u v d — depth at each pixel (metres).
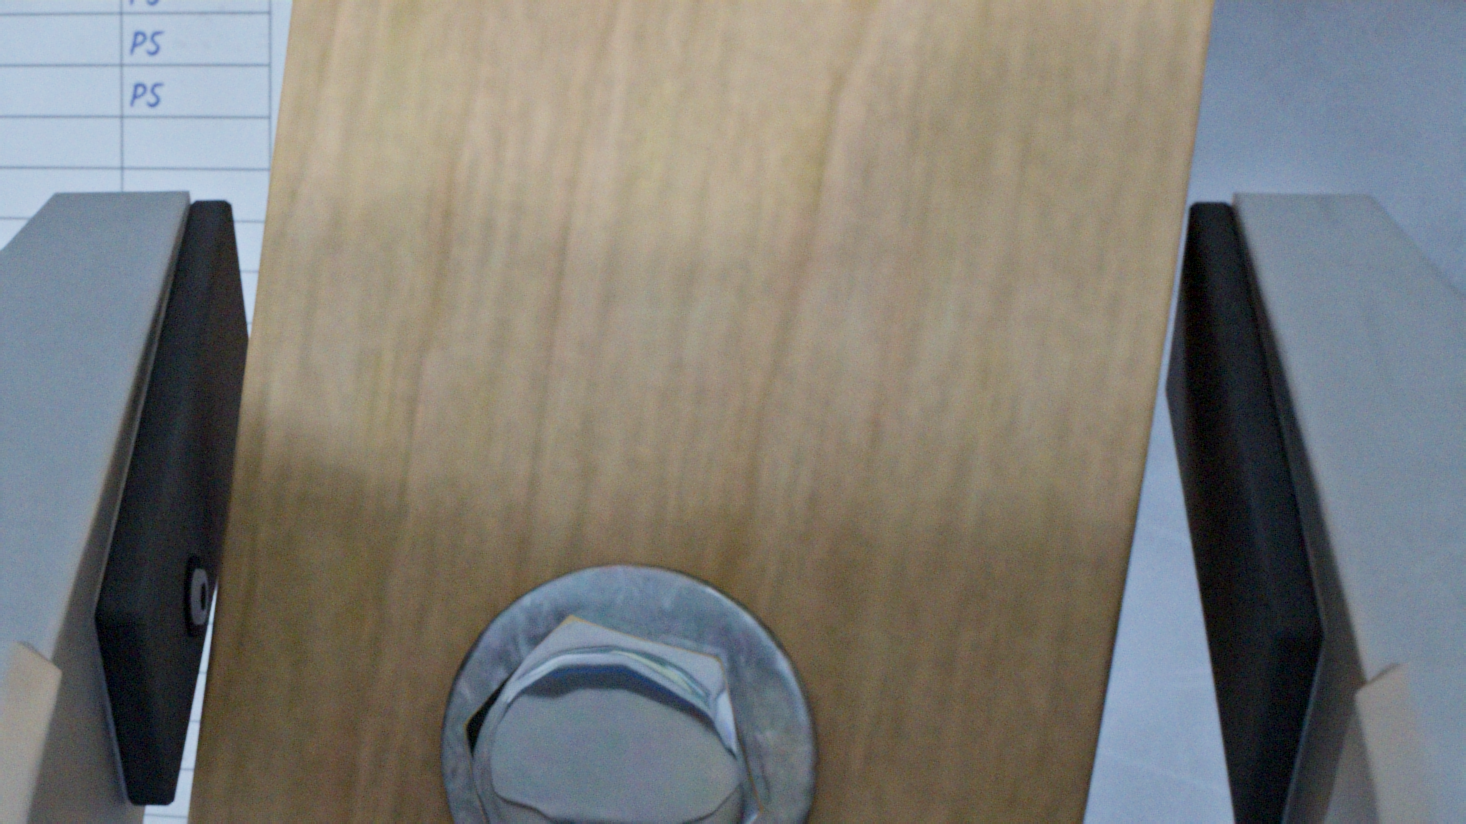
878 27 0.112
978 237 0.112
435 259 0.119
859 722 0.115
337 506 0.122
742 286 0.115
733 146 0.115
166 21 0.512
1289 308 0.116
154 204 0.132
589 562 0.118
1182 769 0.490
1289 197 0.123
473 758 0.116
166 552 0.118
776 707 0.115
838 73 0.113
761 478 0.116
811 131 0.113
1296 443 0.110
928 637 0.114
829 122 0.113
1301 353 0.113
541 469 0.119
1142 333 0.110
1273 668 0.105
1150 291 0.109
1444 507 0.104
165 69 0.514
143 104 0.516
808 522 0.115
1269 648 0.105
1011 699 0.113
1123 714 0.491
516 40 0.117
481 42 0.118
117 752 0.118
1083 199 0.110
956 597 0.113
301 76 0.121
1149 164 0.109
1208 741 0.488
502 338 0.119
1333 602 0.103
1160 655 0.488
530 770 0.115
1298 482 0.109
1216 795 0.490
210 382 0.127
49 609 0.108
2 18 0.521
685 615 0.116
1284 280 0.117
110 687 0.116
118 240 0.130
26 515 0.113
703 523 0.117
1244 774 0.110
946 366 0.113
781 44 0.114
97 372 0.121
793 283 0.114
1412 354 0.112
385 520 0.121
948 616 0.114
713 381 0.116
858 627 0.115
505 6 0.117
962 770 0.114
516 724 0.115
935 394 0.113
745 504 0.116
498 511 0.120
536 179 0.118
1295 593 0.105
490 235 0.119
